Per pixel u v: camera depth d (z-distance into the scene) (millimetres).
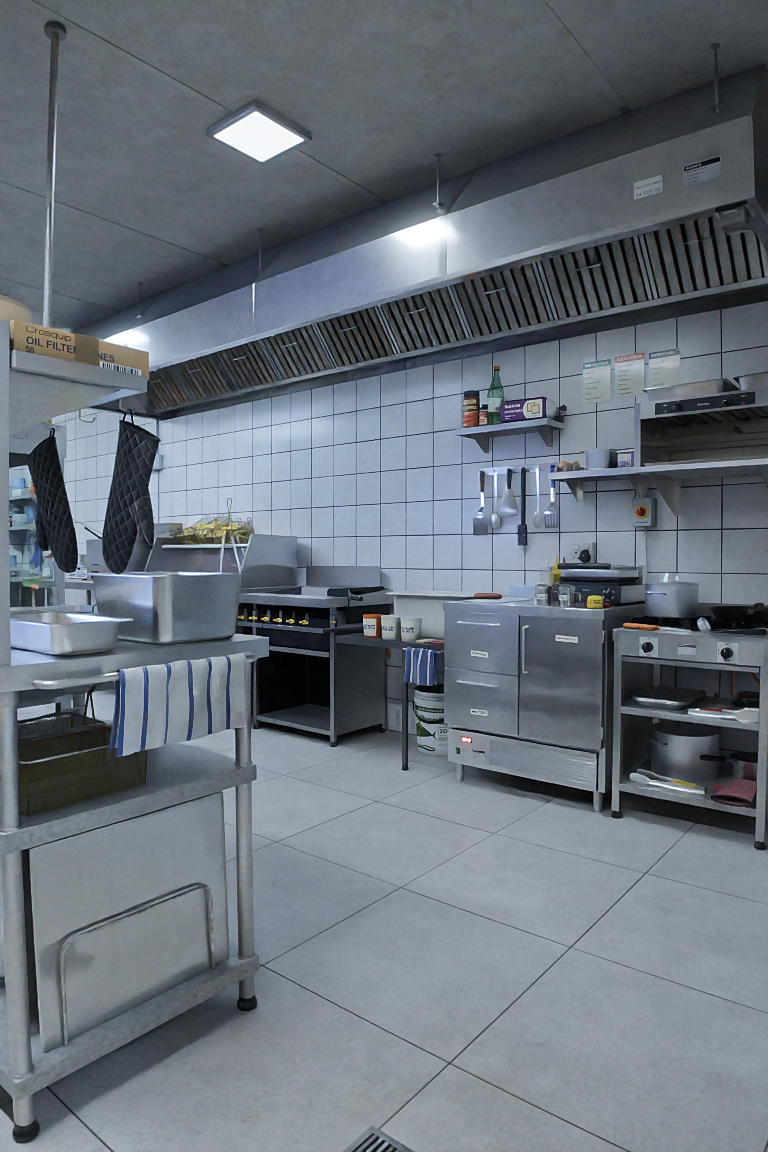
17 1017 1261
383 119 2758
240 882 1681
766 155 2338
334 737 4105
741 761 2942
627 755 3184
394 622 3732
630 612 3168
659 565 3440
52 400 1307
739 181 2215
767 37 2243
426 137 2882
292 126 2759
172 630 1531
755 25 2191
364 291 3206
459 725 3394
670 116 2468
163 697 1399
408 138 2890
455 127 2810
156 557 5307
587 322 3637
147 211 3504
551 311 3581
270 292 3596
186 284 4417
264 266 3777
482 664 3309
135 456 1453
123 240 3831
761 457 2787
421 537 4330
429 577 4297
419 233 3009
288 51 2360
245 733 1675
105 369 1364
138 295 4667
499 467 3976
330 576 4751
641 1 2111
